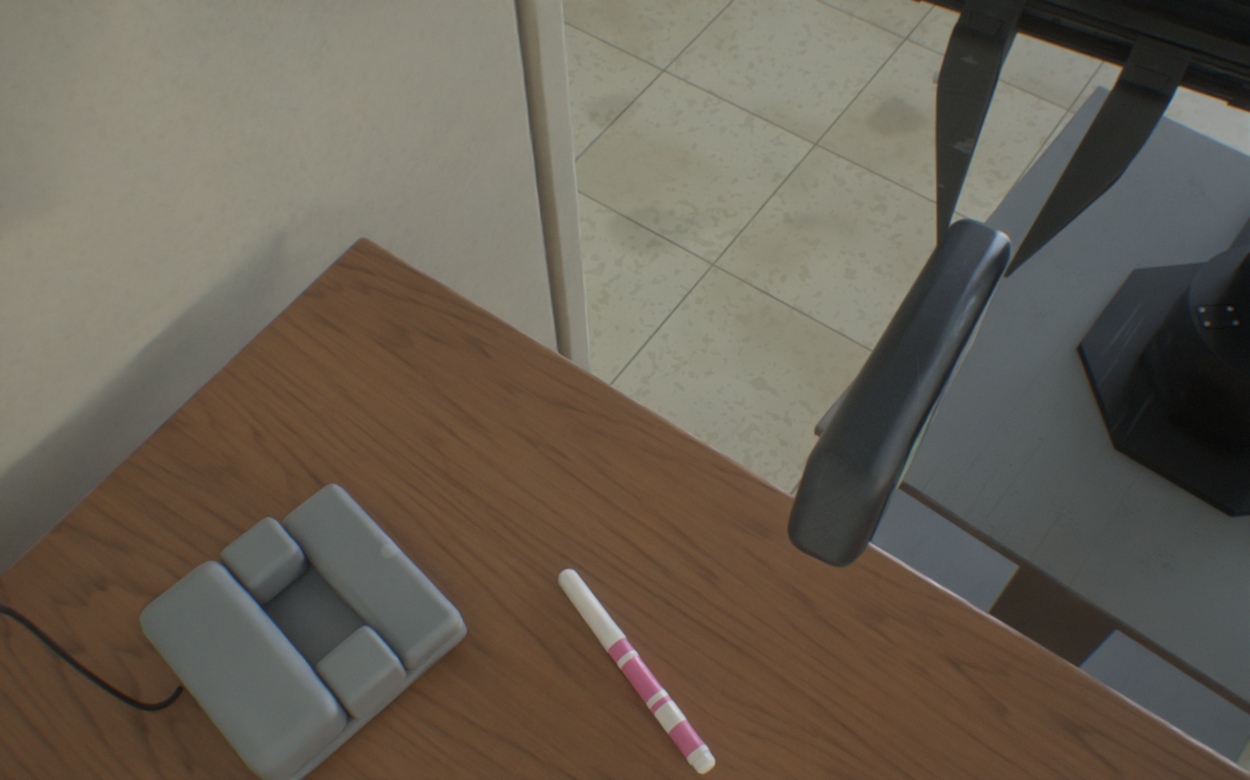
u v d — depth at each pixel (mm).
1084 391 832
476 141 992
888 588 660
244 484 707
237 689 589
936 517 1542
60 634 660
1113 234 905
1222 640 733
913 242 1801
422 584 636
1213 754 607
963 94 419
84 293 713
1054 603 1102
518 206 1111
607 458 709
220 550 685
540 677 639
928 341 397
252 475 710
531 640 650
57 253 680
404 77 866
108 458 808
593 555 676
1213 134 1900
